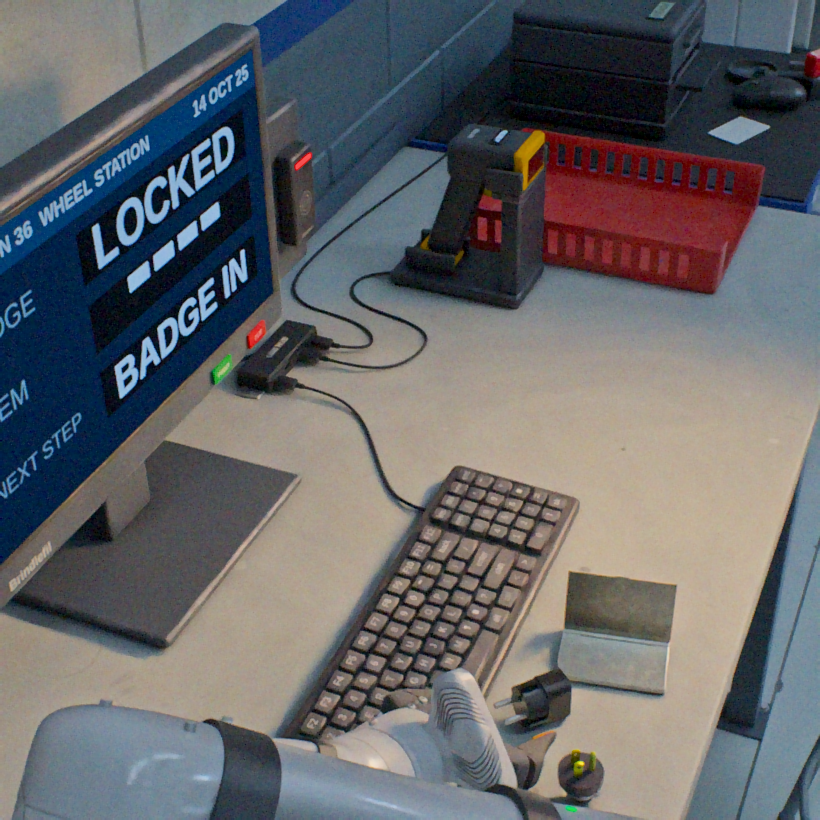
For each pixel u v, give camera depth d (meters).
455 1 2.212
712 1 3.087
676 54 2.016
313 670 1.202
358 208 1.916
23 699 1.180
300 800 0.491
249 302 1.381
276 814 0.490
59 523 1.155
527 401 1.529
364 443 1.470
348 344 1.630
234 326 1.362
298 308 1.699
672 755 1.118
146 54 1.444
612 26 2.009
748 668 2.258
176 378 1.279
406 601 1.235
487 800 0.541
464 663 1.178
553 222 1.738
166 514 1.357
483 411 1.515
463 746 0.911
